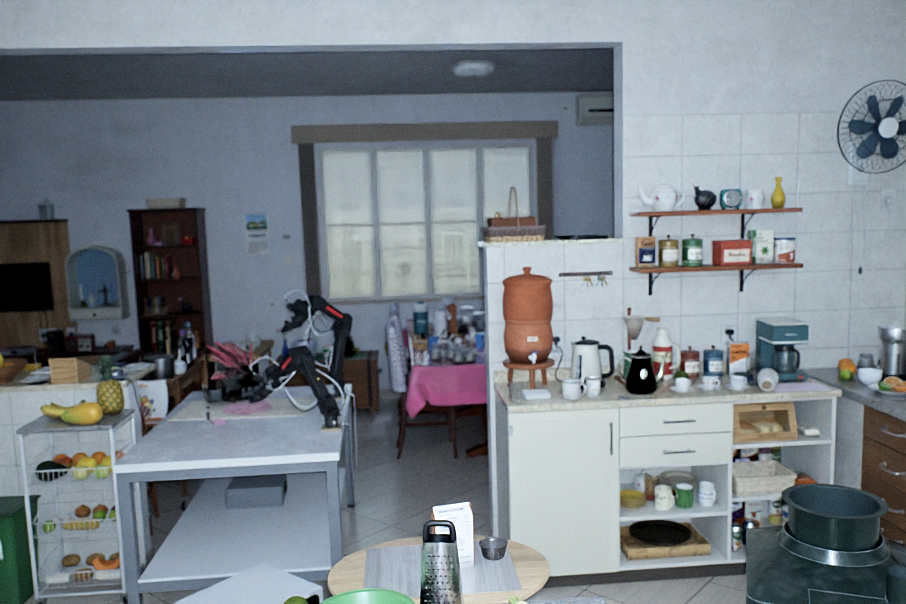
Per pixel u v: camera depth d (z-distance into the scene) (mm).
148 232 7089
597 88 7095
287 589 2979
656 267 3759
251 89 6610
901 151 3926
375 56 5391
